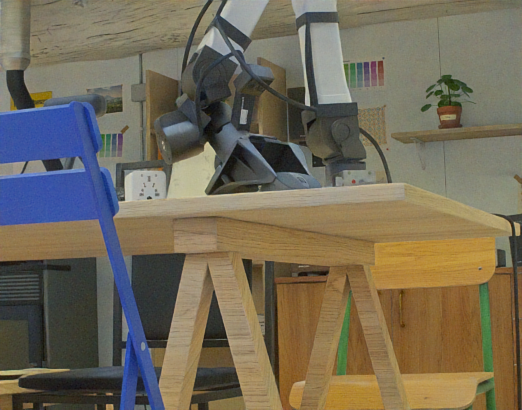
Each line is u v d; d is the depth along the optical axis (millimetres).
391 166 5294
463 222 1898
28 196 1182
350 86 5383
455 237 2279
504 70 5145
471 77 5195
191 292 1687
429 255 2810
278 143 1763
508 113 5127
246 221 1739
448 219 1826
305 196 1543
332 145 1857
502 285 4676
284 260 1986
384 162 1984
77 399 2604
